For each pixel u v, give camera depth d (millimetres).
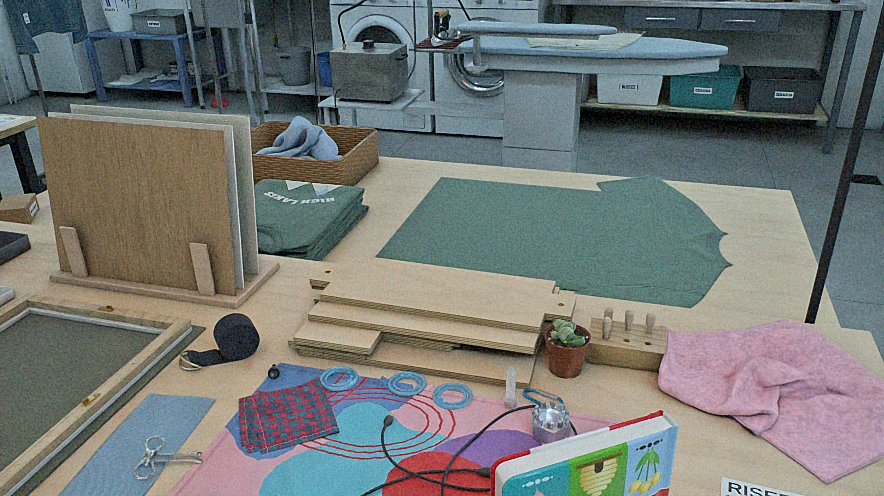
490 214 1704
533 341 1004
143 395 987
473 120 4836
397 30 4659
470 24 2827
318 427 913
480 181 1898
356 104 3388
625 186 1850
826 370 979
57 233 1266
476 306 1068
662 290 1369
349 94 3404
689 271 1434
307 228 1526
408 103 3411
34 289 1261
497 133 4829
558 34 2733
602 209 1719
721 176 4166
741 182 4076
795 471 838
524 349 996
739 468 843
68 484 834
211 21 5358
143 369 1020
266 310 1183
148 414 945
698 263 1464
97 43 6039
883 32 970
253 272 1266
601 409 943
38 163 4581
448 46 3215
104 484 833
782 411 925
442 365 1017
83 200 1227
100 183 1206
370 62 3303
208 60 6157
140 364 1012
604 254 1508
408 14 4643
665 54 2896
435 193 1828
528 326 1020
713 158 4445
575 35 2727
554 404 905
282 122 2098
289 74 5472
